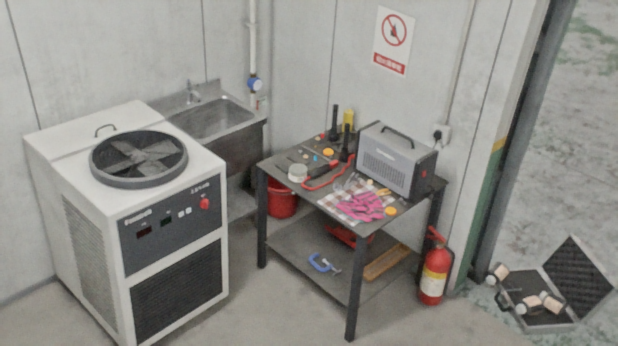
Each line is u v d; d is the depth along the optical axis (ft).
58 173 9.035
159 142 9.533
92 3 9.657
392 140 10.015
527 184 14.880
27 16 9.088
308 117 12.800
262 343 10.638
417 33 9.966
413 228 11.756
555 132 16.916
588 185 14.971
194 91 11.373
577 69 20.168
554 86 19.146
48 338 10.591
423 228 11.558
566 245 11.846
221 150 10.965
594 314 11.059
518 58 8.884
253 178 14.018
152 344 10.539
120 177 8.945
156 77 11.092
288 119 13.332
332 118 11.170
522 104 9.938
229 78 12.355
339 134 11.655
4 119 9.539
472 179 10.275
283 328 10.919
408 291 11.801
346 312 11.289
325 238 11.869
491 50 9.130
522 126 9.952
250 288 11.649
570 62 20.583
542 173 15.290
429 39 9.841
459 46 9.433
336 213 9.699
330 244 11.736
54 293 11.386
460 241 11.007
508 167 10.433
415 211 11.539
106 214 8.285
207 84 11.929
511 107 9.546
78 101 10.237
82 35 9.773
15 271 10.944
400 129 11.018
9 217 10.366
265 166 10.667
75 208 9.069
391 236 12.019
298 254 11.466
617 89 19.108
